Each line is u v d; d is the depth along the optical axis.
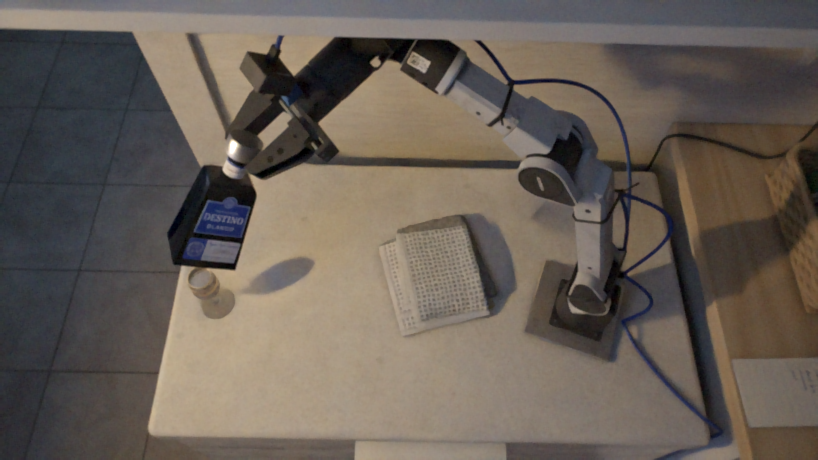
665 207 1.268
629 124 1.209
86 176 2.169
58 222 2.081
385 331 1.037
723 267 1.050
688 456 1.144
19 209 2.102
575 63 1.062
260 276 1.080
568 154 0.715
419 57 0.669
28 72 2.387
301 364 1.008
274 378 0.996
